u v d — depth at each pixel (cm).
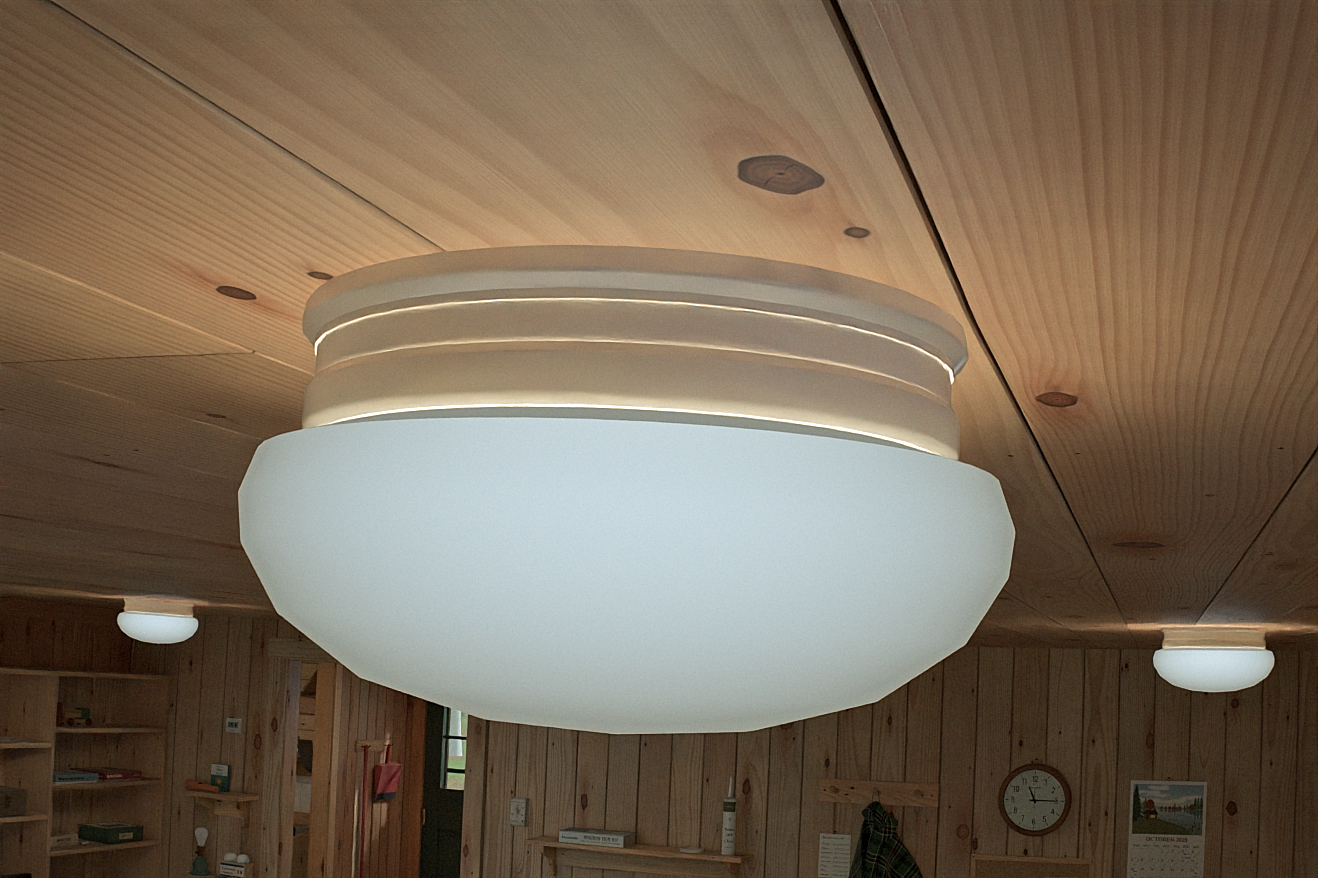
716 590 38.7
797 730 569.3
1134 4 24.3
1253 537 112.8
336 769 842.8
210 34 27.3
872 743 559.5
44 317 52.7
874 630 41.2
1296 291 41.6
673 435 38.5
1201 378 54.5
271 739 639.0
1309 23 24.3
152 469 99.4
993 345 50.9
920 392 44.6
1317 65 26.0
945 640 44.3
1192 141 30.5
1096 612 246.2
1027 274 41.7
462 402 41.3
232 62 28.7
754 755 572.9
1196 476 80.4
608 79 29.1
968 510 42.4
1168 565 142.6
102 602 554.8
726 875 566.3
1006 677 547.7
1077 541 120.8
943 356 46.9
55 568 271.9
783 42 27.0
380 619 41.1
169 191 37.2
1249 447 69.8
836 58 27.6
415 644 41.4
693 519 38.0
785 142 32.2
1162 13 24.6
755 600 39.0
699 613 38.8
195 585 309.0
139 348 57.8
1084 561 140.8
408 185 36.3
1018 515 103.1
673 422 38.8
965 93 28.9
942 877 542.3
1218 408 60.2
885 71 28.0
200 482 106.0
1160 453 72.8
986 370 55.1
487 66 28.7
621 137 32.4
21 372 64.2
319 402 45.5
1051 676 542.5
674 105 30.4
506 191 36.5
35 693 587.6
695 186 35.5
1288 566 139.9
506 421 38.9
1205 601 204.7
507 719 45.9
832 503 39.1
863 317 43.0
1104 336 48.7
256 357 58.7
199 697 656.2
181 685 660.3
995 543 44.3
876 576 40.2
